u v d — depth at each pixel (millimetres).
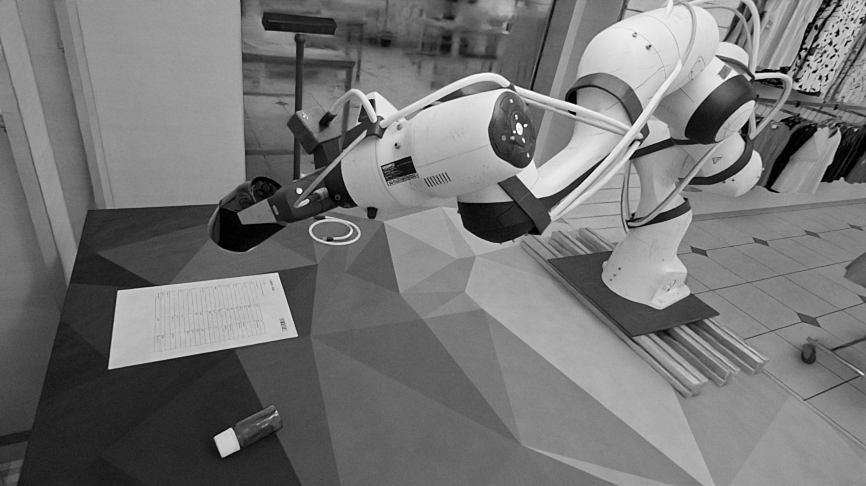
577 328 1046
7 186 1116
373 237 1238
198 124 2060
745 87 636
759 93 3651
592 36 2552
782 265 3546
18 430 1454
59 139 1780
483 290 1112
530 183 509
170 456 646
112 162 1993
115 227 1085
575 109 506
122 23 1768
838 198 5250
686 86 661
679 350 1029
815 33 3066
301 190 495
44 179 1110
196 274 988
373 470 677
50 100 1707
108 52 1795
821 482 791
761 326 2765
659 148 968
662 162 975
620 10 2382
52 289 1281
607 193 3022
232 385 763
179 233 1107
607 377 926
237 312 910
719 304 2901
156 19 1805
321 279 1045
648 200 1022
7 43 953
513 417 802
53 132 1760
